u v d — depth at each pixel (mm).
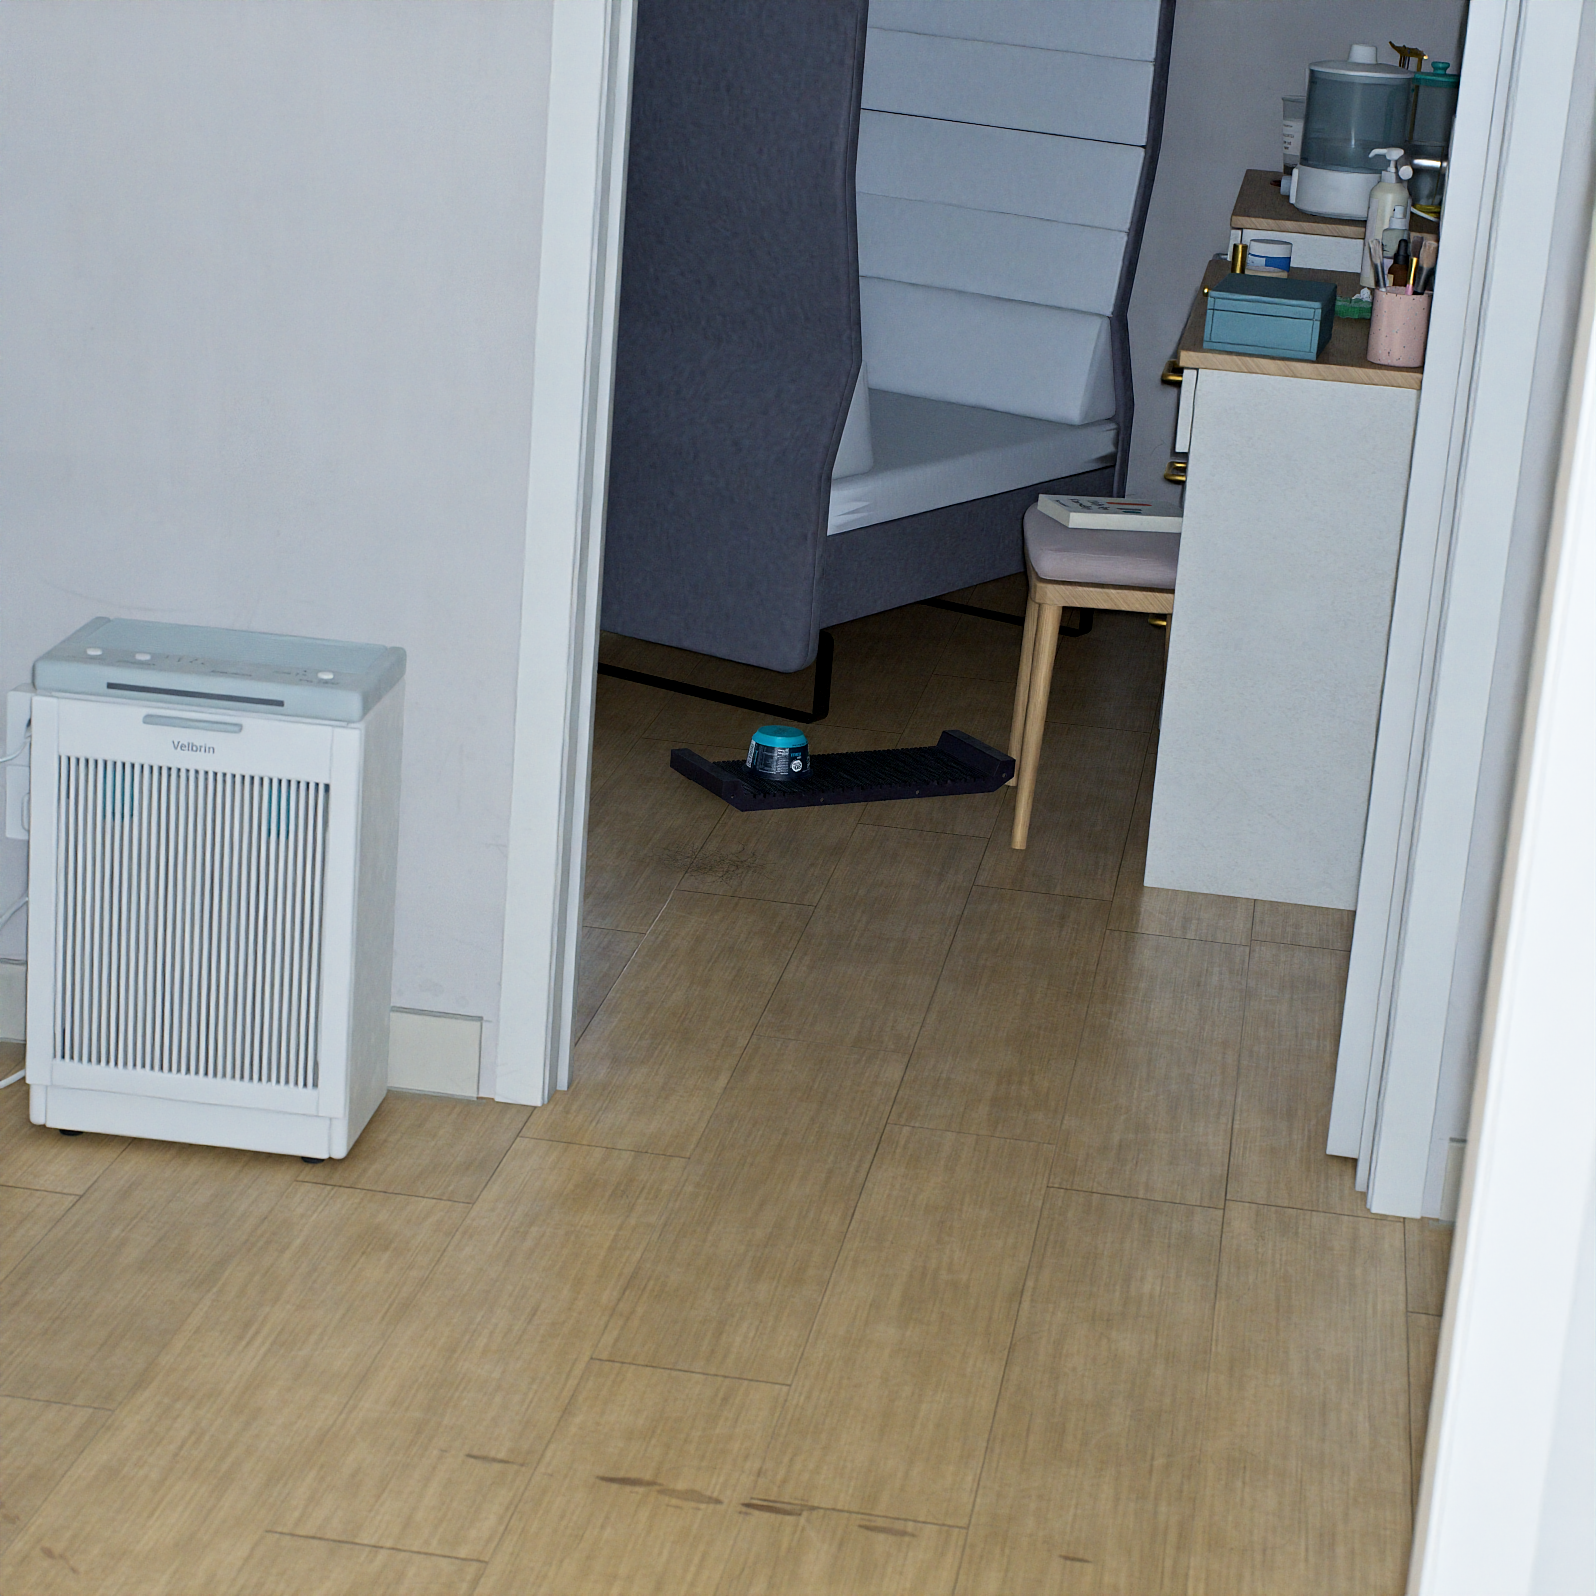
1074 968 4521
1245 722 4801
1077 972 4507
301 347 3744
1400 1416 3332
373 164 3681
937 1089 4067
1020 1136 3946
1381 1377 3411
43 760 3603
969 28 6210
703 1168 3786
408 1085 3937
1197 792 4837
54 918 3650
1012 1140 3932
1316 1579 3014
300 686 3556
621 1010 4243
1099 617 6450
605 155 3656
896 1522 3054
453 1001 3915
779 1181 3768
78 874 3633
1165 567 4879
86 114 3713
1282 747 4803
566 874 3889
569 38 3604
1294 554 4731
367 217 3696
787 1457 3155
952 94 6251
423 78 3649
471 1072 3922
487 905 3879
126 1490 3007
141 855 3658
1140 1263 3630
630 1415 3212
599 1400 3236
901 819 5107
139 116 3705
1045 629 4930
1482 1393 1921
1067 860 4974
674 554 5565
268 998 3645
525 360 3711
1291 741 4799
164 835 3611
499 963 3895
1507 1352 1912
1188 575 4760
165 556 3828
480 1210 3634
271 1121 3694
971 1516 3075
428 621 3803
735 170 5368
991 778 5272
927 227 6283
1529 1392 1917
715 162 5384
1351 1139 3932
